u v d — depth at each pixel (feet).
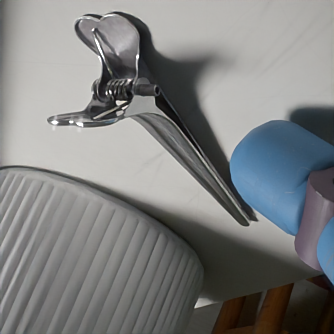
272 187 0.399
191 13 0.387
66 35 0.465
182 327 0.790
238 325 6.273
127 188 0.703
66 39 0.470
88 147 0.641
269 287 0.836
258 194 0.411
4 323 0.658
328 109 0.421
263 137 0.416
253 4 0.357
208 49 0.415
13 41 0.502
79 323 0.671
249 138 0.423
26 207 0.721
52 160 0.715
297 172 0.388
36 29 0.472
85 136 0.619
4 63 0.543
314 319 6.552
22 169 0.775
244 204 0.620
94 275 0.691
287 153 0.399
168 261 0.744
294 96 0.424
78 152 0.663
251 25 0.375
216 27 0.390
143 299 0.715
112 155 0.636
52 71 0.524
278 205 0.396
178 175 0.618
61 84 0.539
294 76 0.404
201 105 0.483
